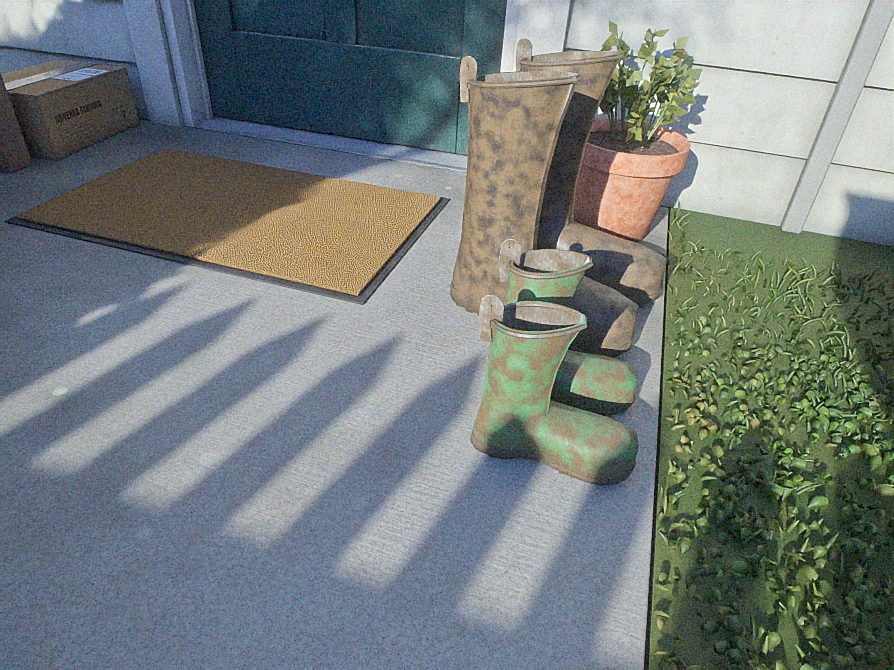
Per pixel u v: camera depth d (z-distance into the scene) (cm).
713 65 114.8
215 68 157.3
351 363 82.6
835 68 108.9
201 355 82.3
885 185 117.6
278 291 96.5
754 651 52.6
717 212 130.0
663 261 94.4
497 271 86.3
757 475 69.0
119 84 150.6
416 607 54.5
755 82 115.1
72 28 156.1
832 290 106.0
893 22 103.0
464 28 132.5
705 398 79.1
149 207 116.8
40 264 99.6
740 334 92.4
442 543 60.2
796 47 109.2
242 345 84.6
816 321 97.3
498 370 61.6
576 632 53.3
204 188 125.4
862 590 57.0
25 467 65.0
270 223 113.6
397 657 50.8
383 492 65.0
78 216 112.2
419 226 117.2
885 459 71.8
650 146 113.0
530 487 66.6
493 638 52.6
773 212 126.4
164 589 54.6
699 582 57.9
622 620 54.5
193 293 94.8
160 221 112.1
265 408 74.6
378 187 130.2
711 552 60.8
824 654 52.6
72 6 153.0
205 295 94.5
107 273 98.4
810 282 107.9
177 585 55.0
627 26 116.1
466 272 90.0
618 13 115.5
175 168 133.6
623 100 111.5
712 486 67.9
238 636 51.5
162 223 111.5
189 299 93.3
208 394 76.1
